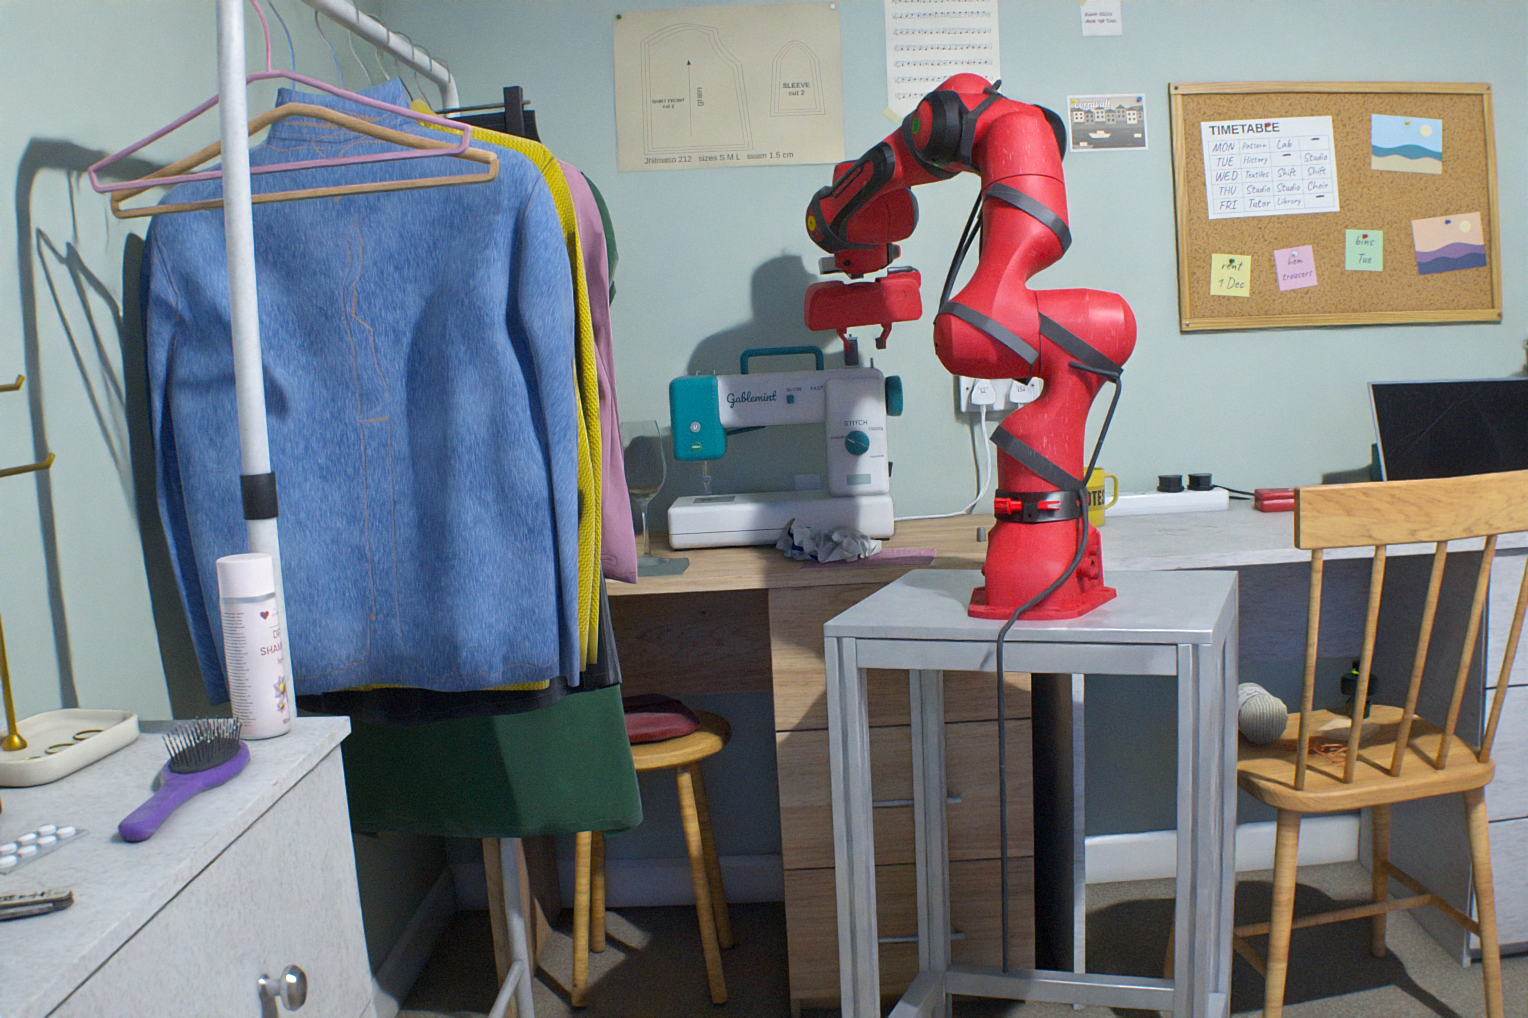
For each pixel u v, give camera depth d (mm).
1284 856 1996
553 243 1596
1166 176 2736
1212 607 1792
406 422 1670
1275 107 2704
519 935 2273
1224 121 2710
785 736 2326
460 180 1439
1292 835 1995
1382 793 1962
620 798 2116
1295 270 2741
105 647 1545
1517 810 2279
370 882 2435
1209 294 2753
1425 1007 2215
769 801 2909
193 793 1047
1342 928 2561
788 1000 2471
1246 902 2729
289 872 1127
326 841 1221
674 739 2468
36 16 1406
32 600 1389
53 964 748
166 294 1598
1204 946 1717
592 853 2664
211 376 1602
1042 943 2632
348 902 1264
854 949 1896
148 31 1691
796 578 2278
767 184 2760
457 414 1623
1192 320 2753
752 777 2904
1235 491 2751
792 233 2770
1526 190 2714
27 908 814
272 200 1446
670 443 2826
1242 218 2733
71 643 1466
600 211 2030
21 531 1374
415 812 2165
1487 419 2503
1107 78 2716
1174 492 2667
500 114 1829
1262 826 2881
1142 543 2355
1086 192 2745
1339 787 1972
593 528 1751
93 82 1546
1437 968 2348
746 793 2909
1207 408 2789
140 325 1672
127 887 869
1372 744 2149
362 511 1680
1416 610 2547
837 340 2793
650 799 2916
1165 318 2770
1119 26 2701
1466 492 1829
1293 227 2732
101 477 1558
